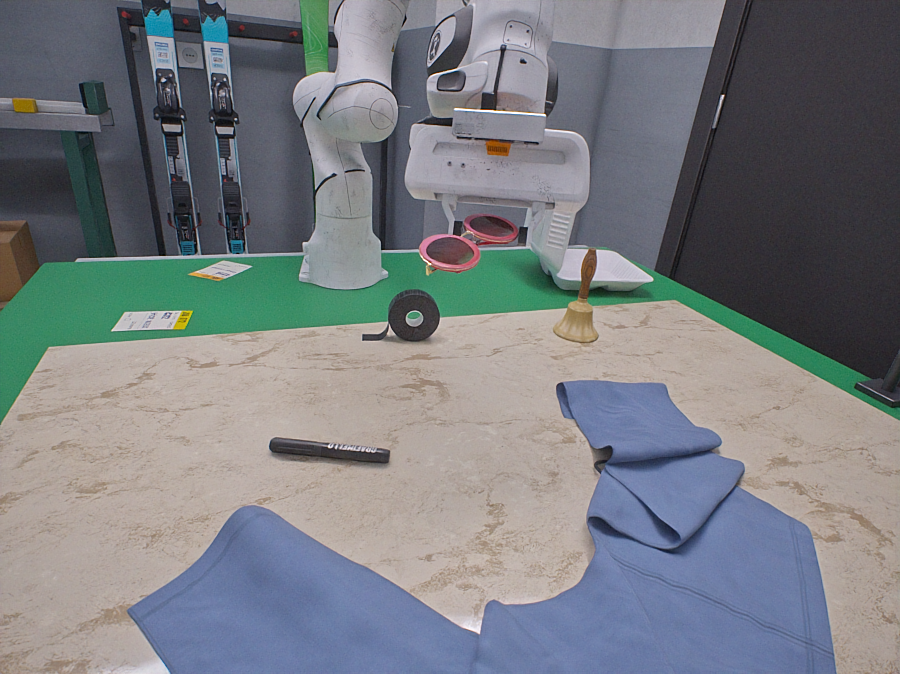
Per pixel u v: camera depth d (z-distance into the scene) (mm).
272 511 506
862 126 1225
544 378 806
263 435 627
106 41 1854
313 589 421
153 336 825
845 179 1270
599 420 708
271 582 428
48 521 488
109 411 644
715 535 533
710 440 664
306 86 970
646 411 729
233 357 785
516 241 2175
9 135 1869
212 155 2128
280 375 751
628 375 837
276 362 783
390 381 761
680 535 507
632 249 1966
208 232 2249
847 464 672
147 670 378
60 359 741
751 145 1487
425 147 582
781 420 754
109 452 578
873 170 1213
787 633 444
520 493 574
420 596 450
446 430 666
